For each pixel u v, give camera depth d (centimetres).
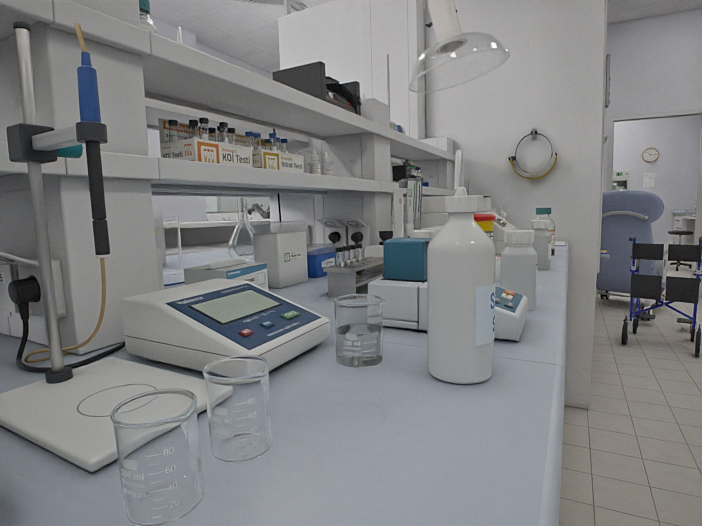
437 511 25.8
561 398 41.3
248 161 89.4
